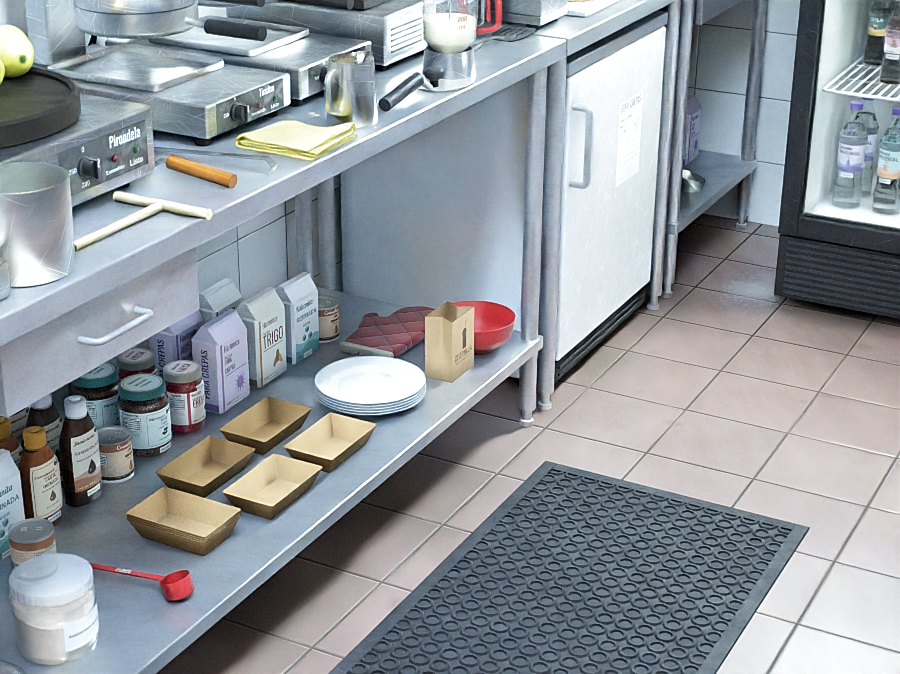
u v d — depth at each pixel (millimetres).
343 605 3049
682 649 2919
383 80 3082
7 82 2458
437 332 3422
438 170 3797
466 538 3266
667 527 3313
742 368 4043
